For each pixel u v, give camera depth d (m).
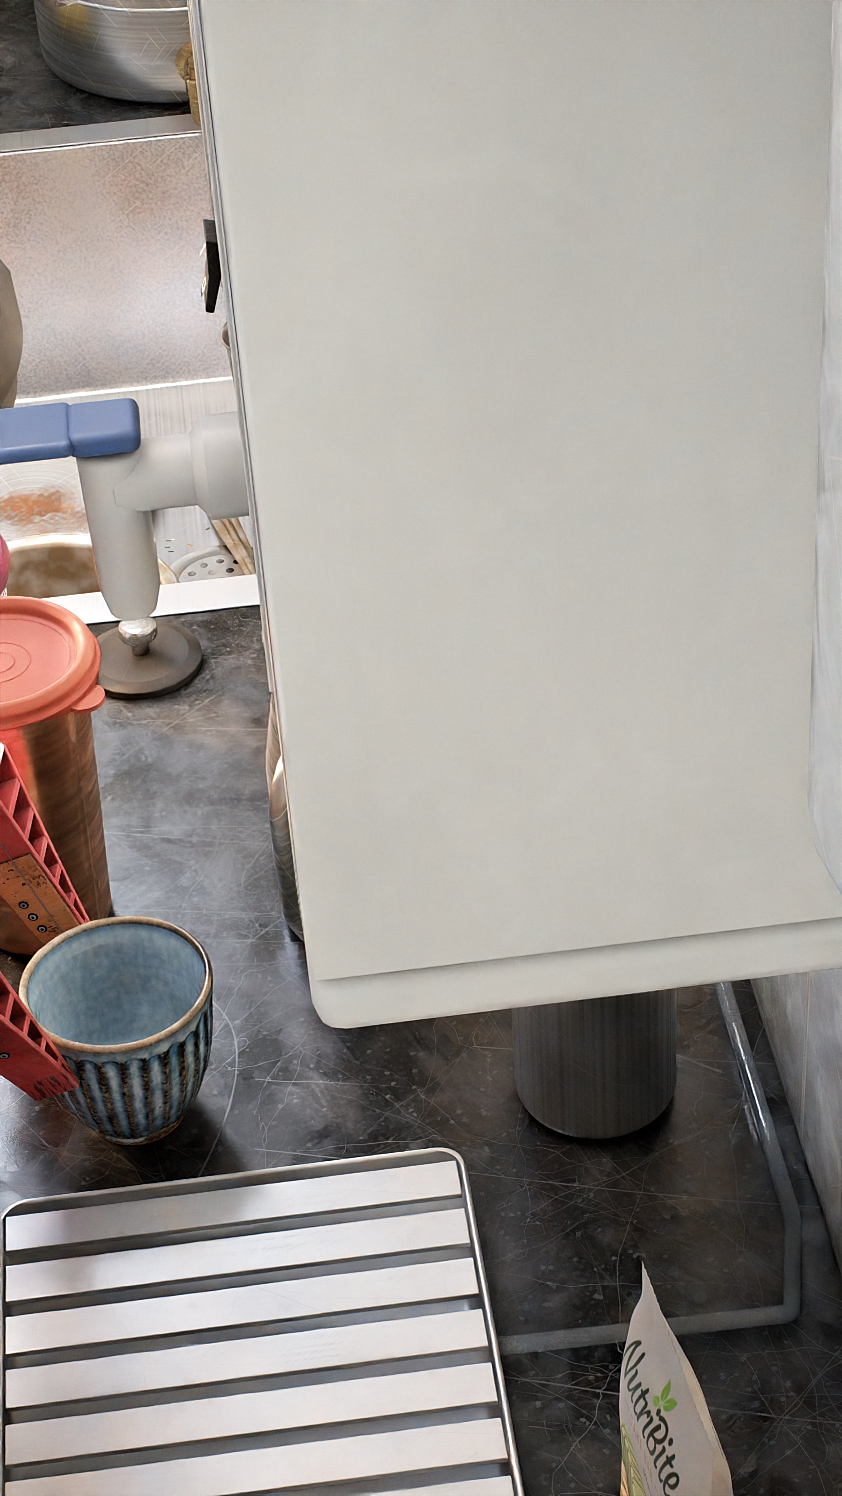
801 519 0.610
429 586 0.610
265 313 0.562
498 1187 1.171
